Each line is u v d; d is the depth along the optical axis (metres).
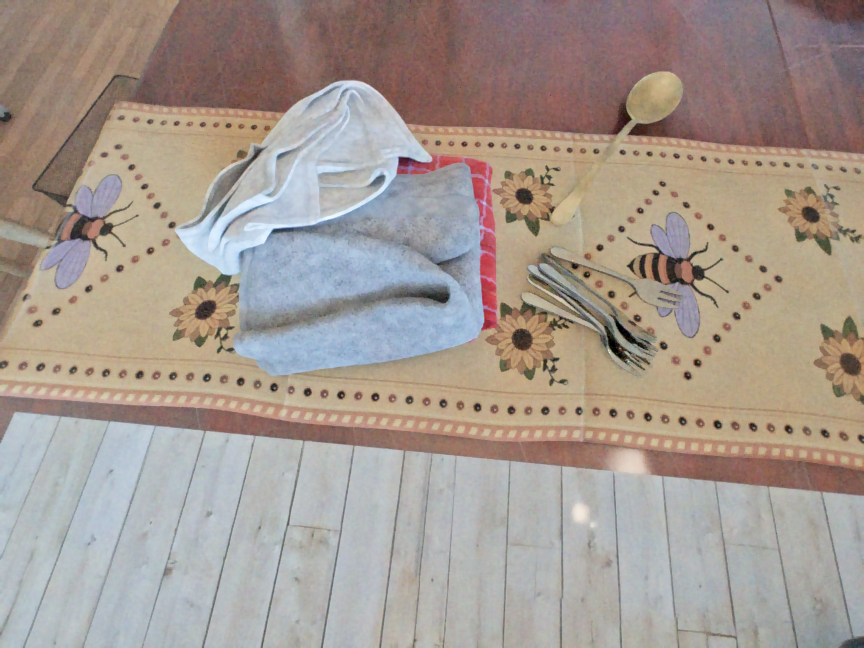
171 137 0.406
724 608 0.268
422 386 0.319
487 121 0.418
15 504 0.287
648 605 0.268
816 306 0.346
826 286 0.353
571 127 0.416
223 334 0.333
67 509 0.286
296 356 0.300
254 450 0.301
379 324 0.285
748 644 0.261
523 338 0.334
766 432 0.308
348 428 0.309
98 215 0.373
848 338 0.336
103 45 1.536
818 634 0.263
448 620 0.265
